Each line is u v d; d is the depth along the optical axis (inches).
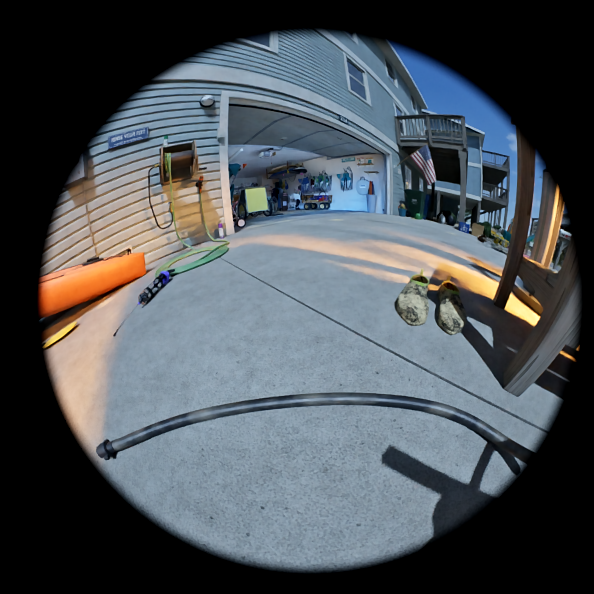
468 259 38.33
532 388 5.23
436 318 16.65
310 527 3.20
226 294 23.75
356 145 140.96
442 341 13.59
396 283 24.33
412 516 2.74
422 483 4.28
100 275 23.58
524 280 10.35
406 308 16.74
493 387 7.66
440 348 12.91
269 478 5.78
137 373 10.55
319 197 250.54
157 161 37.50
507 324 13.27
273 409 9.66
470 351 11.69
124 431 5.25
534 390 4.95
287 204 304.89
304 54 34.54
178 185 51.04
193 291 25.52
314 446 7.65
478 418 5.78
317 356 13.85
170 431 7.01
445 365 11.21
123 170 27.49
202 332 16.60
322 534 2.80
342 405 9.98
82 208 19.29
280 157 212.20
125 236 41.73
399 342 14.36
